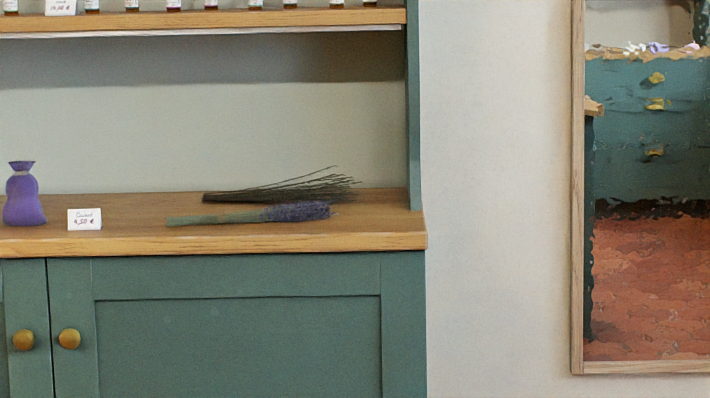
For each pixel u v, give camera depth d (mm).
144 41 2433
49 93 2452
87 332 2092
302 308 2088
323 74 2438
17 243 2053
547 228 2500
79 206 2341
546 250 2507
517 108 2463
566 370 2546
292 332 2095
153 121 2458
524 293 2522
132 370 2109
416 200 2226
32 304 2086
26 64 2444
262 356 2102
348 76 2438
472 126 2470
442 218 2500
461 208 2496
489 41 2443
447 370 2550
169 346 2102
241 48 2432
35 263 2074
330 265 2067
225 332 2096
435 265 2515
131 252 2053
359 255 2064
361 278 2070
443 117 2468
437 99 2462
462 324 2534
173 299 2089
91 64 2442
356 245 2045
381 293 2074
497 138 2473
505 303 2526
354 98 2445
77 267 2074
